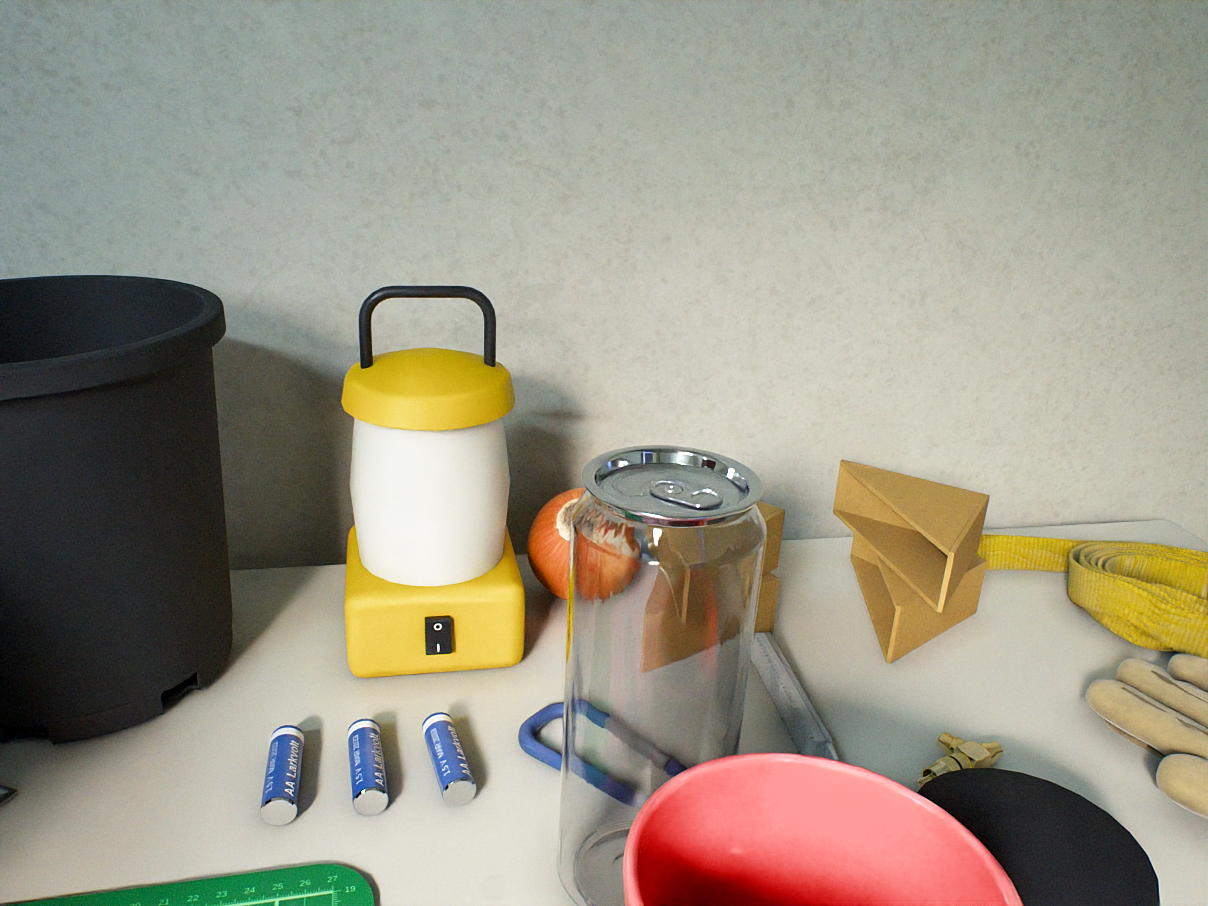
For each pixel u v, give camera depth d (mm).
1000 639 572
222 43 530
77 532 408
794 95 603
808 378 679
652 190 607
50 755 442
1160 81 649
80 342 513
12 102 520
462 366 482
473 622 501
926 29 604
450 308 609
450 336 616
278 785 411
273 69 539
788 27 587
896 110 620
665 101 589
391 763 448
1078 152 656
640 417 664
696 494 327
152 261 564
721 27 579
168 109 536
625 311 633
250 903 369
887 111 619
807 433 695
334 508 644
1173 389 746
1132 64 641
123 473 413
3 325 496
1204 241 702
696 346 653
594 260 617
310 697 490
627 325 637
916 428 712
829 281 655
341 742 460
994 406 719
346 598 490
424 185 579
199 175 552
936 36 607
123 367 391
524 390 640
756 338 659
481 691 501
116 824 406
